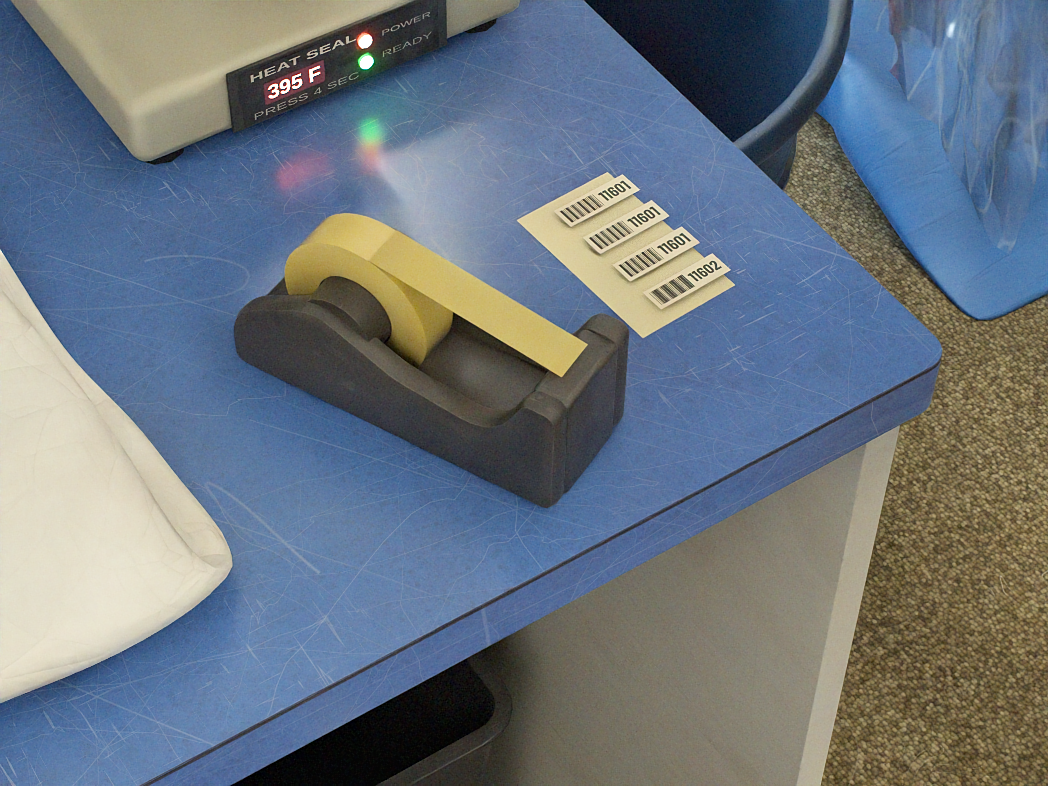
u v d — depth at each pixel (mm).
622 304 912
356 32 964
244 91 948
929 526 1923
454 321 871
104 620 764
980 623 1856
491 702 1360
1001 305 2093
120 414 851
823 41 1739
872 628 1851
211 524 820
